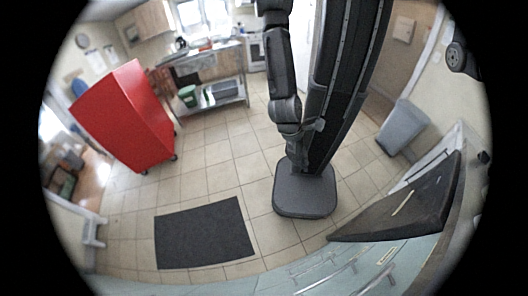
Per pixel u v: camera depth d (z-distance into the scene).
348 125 0.461
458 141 0.245
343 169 1.111
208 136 1.484
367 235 0.344
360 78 0.305
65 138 1.022
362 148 1.253
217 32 2.211
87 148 1.574
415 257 0.101
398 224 0.232
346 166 1.128
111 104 0.519
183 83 2.346
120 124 0.643
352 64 0.286
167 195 1.002
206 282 0.560
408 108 0.769
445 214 0.102
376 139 1.289
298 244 0.748
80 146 1.440
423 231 0.136
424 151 0.840
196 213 0.908
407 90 0.884
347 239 0.475
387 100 2.005
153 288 0.317
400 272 0.100
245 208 0.947
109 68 1.154
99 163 1.254
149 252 0.632
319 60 0.319
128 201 0.912
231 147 1.356
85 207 0.711
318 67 0.337
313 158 0.681
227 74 2.664
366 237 0.348
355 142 1.315
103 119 0.523
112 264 0.429
